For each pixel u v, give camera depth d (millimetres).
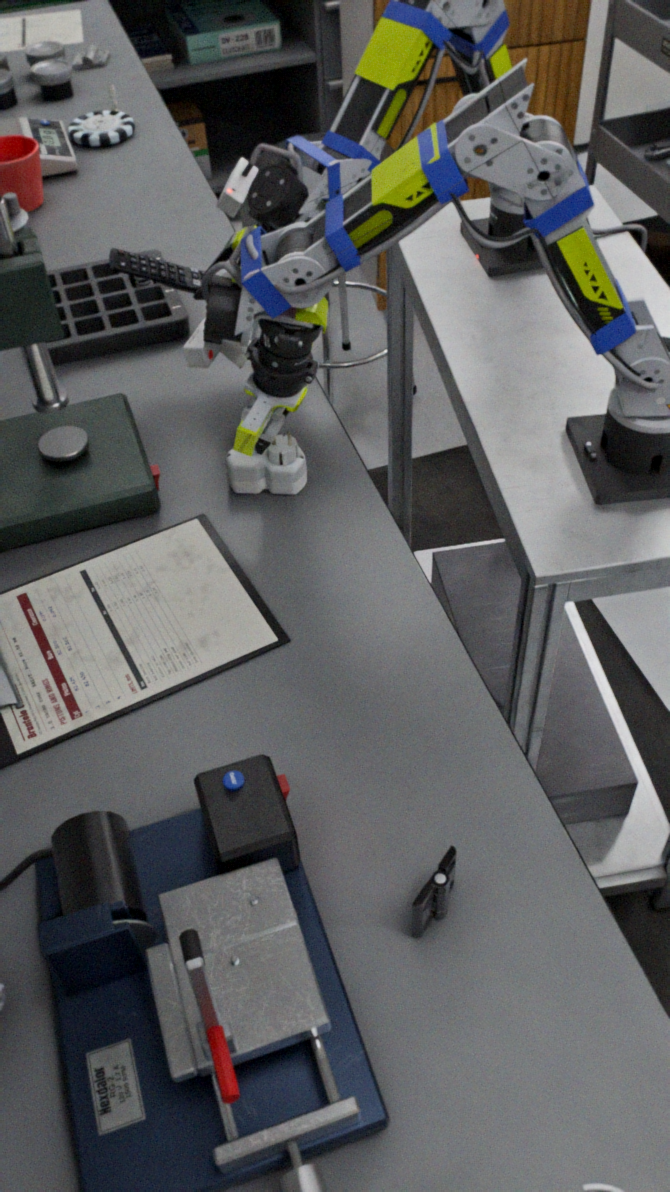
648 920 1771
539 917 858
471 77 1299
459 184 916
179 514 1216
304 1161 741
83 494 1180
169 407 1360
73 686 1042
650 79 3652
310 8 3150
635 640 2209
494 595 1963
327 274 985
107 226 1705
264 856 836
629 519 1130
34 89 2116
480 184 2838
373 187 958
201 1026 711
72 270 1553
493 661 1854
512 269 1482
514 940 846
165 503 1231
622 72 3598
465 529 2447
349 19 2834
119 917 781
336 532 1184
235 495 1235
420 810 932
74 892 798
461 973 829
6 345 1070
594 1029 795
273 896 807
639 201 3520
